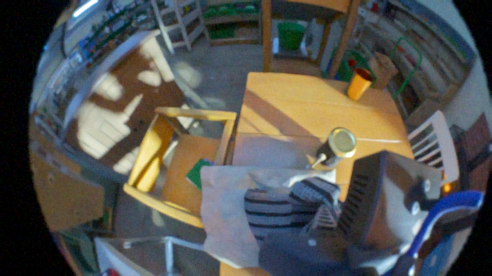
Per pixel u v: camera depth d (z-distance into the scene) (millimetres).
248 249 252
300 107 467
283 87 513
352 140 289
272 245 76
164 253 736
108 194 789
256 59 1830
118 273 132
